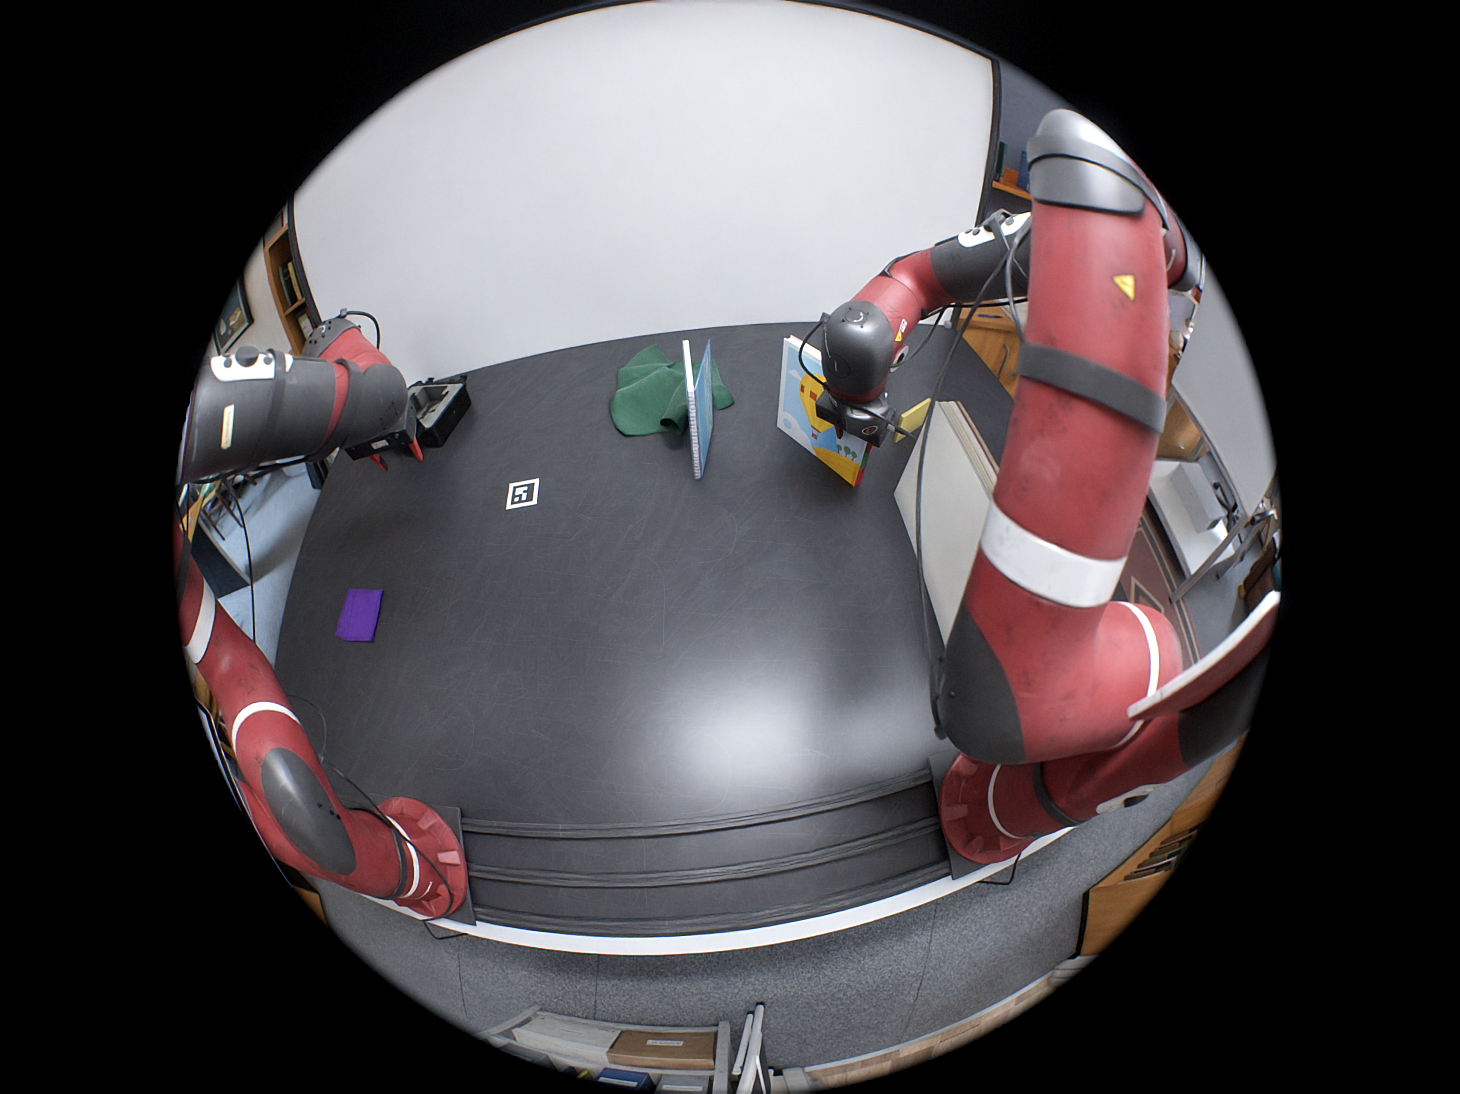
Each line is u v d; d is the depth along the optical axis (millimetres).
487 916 425
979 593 267
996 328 1328
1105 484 181
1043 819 353
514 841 519
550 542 803
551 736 614
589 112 620
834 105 659
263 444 198
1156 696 177
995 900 950
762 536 804
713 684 663
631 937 448
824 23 423
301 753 254
